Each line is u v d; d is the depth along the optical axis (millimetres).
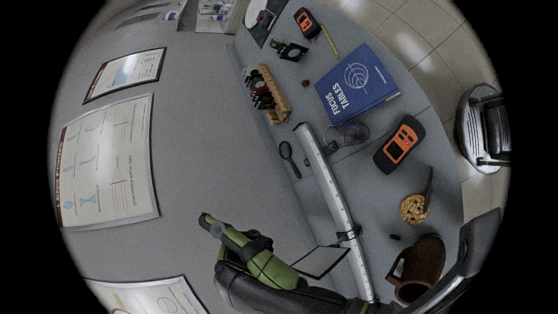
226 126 678
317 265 307
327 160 488
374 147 341
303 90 508
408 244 256
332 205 446
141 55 546
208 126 633
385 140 310
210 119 652
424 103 201
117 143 365
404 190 279
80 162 197
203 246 422
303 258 380
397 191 296
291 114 592
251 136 721
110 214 256
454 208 147
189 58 742
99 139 303
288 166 681
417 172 245
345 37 310
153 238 336
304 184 611
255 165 667
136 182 376
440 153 188
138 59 526
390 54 230
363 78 293
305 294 65
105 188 276
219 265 85
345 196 447
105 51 336
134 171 384
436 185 200
